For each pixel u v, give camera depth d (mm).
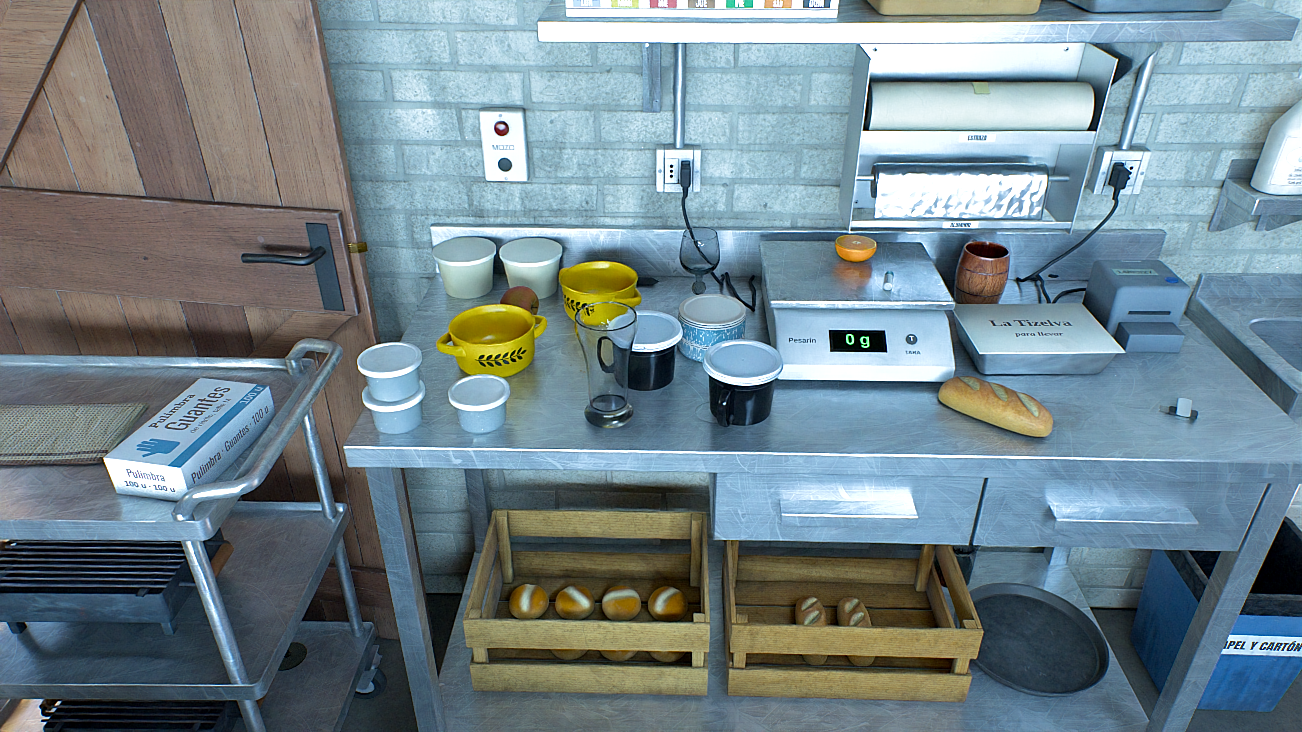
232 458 1393
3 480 1362
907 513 1348
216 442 1352
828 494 1367
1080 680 1825
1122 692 1807
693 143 1683
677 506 2132
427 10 1572
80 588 1565
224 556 1566
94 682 1457
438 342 1446
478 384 1357
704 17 1348
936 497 1365
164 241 1660
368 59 1617
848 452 1303
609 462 1319
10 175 1664
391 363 1300
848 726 1734
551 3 1448
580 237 1761
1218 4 1347
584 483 2104
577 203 1747
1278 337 1744
